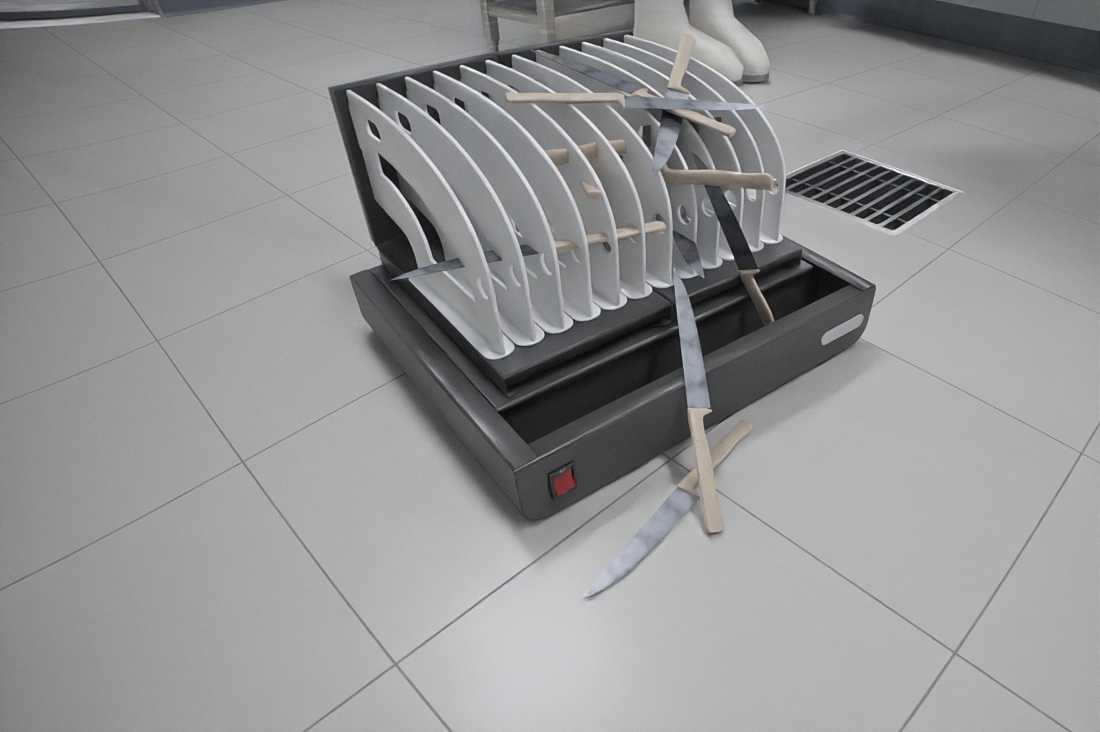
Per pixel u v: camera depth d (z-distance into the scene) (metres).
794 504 0.596
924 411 0.687
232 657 0.478
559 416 0.630
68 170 1.171
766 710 0.459
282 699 0.456
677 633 0.503
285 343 0.766
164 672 0.467
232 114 1.401
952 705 0.458
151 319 0.806
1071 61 1.777
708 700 0.464
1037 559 0.550
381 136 0.585
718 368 0.613
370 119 0.590
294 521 0.574
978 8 1.874
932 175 1.146
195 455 0.631
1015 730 0.443
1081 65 1.766
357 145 0.653
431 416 0.675
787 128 1.298
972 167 1.184
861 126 1.323
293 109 1.415
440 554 0.553
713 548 0.561
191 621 0.498
